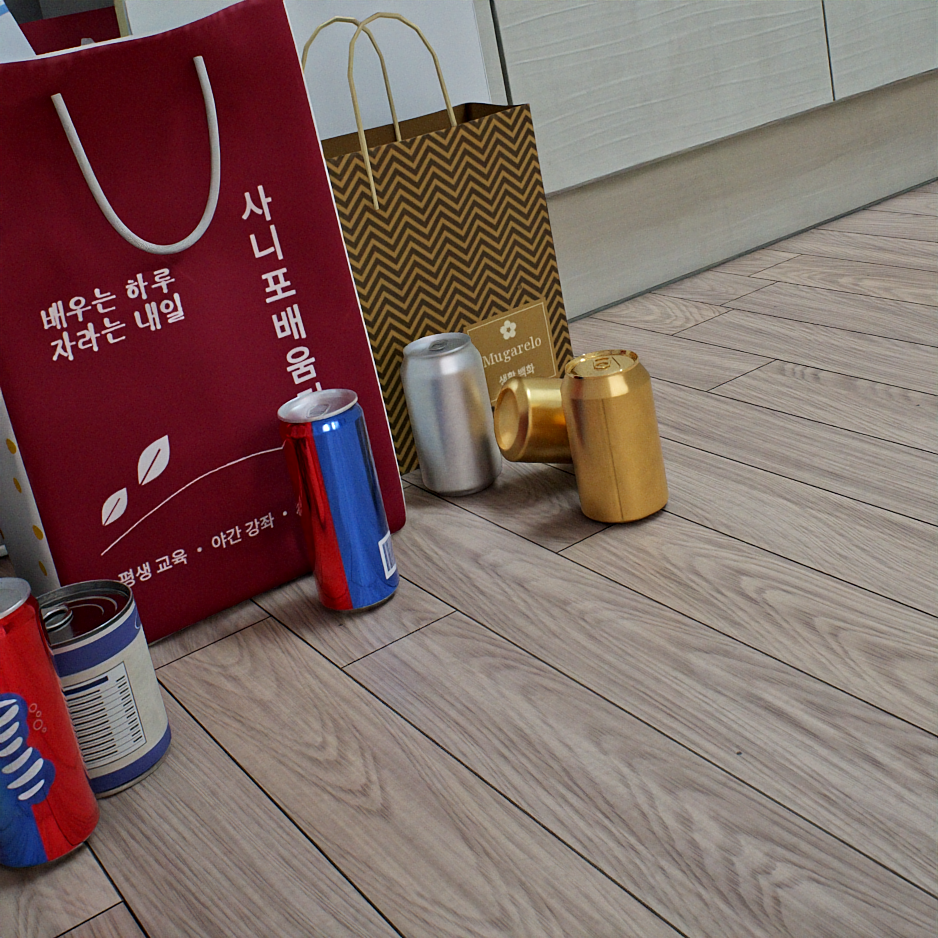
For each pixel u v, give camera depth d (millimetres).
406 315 1130
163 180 907
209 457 921
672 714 743
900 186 1753
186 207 918
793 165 1640
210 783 760
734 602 845
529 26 1336
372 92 1225
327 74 1198
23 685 687
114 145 882
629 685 778
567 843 656
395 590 944
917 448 1011
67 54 828
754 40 1506
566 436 1028
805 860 615
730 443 1084
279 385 953
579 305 1482
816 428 1081
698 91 1469
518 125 1168
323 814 714
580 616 863
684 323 1402
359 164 1089
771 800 659
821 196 1674
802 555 887
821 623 804
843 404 1118
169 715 839
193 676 880
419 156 1117
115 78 858
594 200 1476
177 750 799
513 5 1323
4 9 953
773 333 1321
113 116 872
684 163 1542
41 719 695
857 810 641
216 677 873
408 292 1128
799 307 1384
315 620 923
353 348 987
